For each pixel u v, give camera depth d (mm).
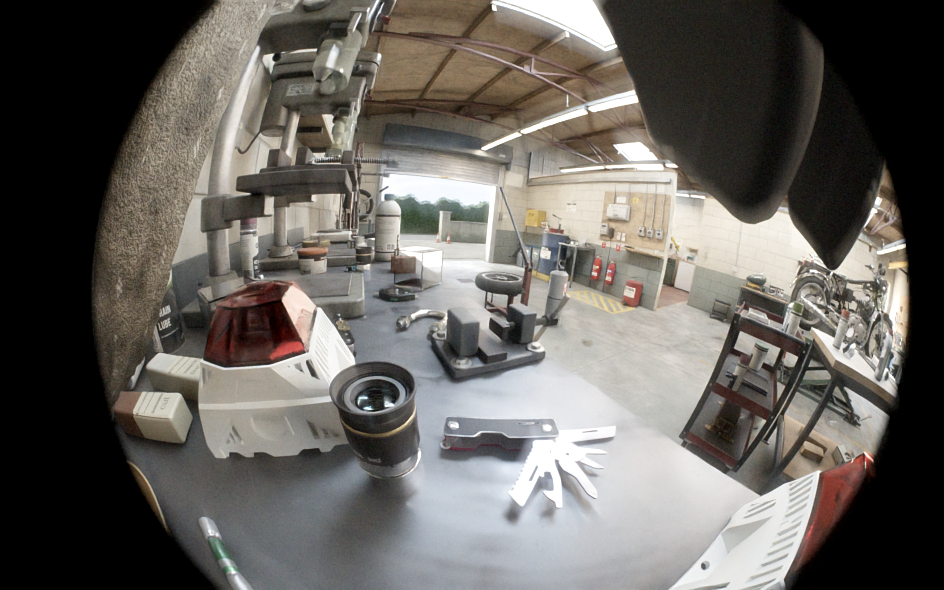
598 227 4709
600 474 132
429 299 451
